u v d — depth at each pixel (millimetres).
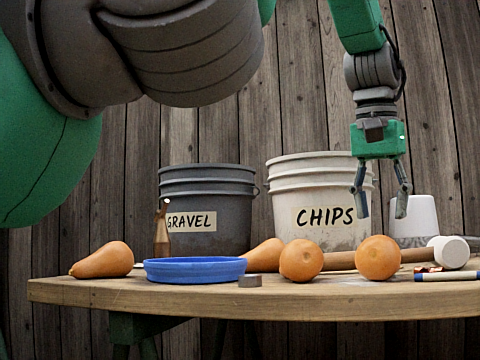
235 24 240
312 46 1253
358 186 613
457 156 1092
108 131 1446
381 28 550
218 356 1085
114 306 582
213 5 217
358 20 532
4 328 1488
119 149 1420
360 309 478
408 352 1040
